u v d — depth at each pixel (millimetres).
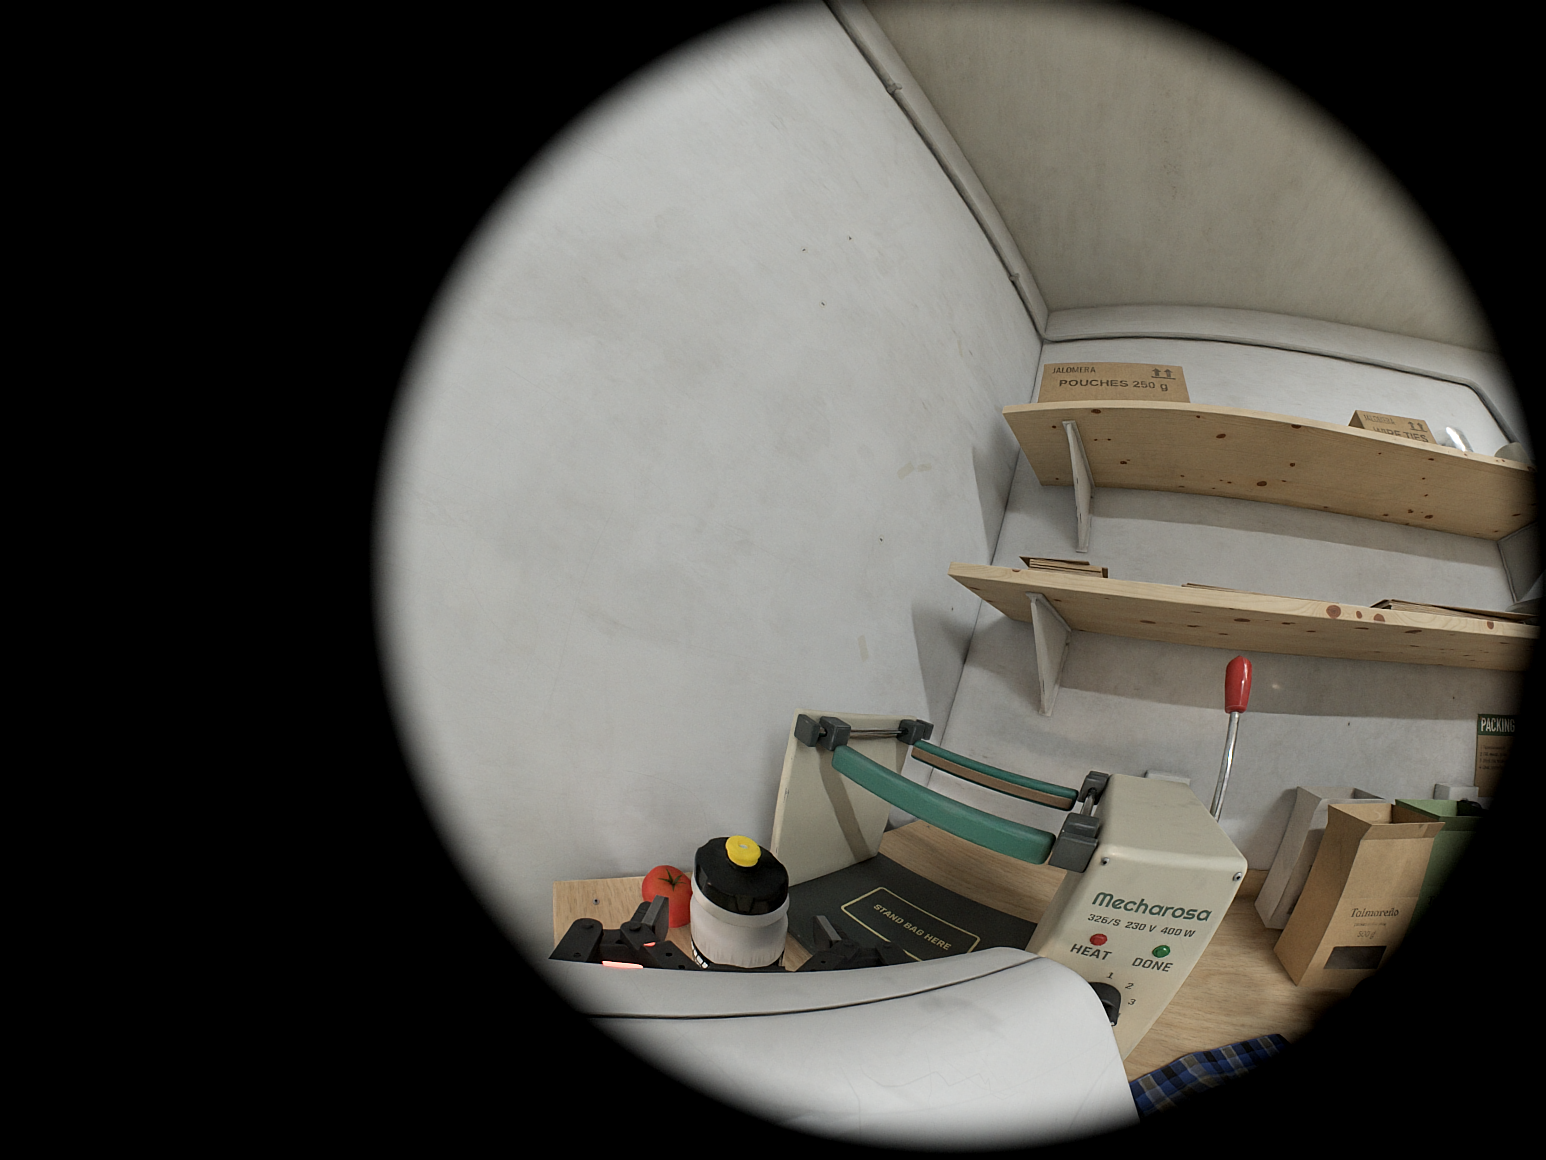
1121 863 113
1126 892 102
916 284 455
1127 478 642
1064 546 705
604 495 165
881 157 283
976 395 661
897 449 489
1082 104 233
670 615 235
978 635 724
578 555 148
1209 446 452
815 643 396
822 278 306
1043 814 505
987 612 735
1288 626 268
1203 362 668
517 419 77
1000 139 398
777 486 333
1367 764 191
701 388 229
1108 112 234
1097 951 86
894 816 545
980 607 749
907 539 531
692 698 250
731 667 295
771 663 340
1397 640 159
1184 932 71
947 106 304
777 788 331
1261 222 317
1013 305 791
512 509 88
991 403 717
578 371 113
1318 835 163
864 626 468
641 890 106
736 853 114
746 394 276
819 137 181
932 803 207
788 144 157
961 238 538
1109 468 635
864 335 393
